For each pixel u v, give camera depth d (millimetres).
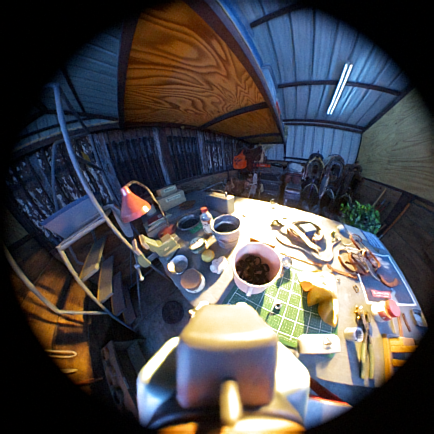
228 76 245
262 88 300
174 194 956
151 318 550
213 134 1495
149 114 441
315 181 1791
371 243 240
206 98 470
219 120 894
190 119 809
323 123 1168
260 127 1256
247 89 376
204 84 300
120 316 374
